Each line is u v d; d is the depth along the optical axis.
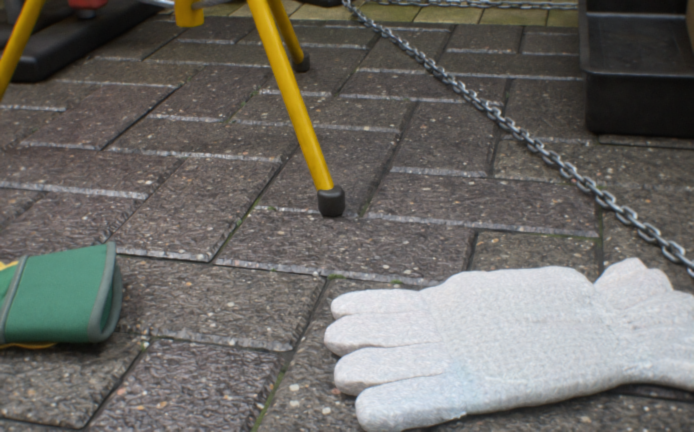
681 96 0.850
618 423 0.503
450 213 0.749
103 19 1.254
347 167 0.845
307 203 0.779
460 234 0.712
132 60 1.195
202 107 1.013
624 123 0.878
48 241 0.726
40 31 1.205
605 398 0.523
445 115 0.957
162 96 1.049
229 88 1.070
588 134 0.896
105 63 1.183
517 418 0.509
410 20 1.324
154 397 0.540
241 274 0.669
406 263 0.673
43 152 0.901
